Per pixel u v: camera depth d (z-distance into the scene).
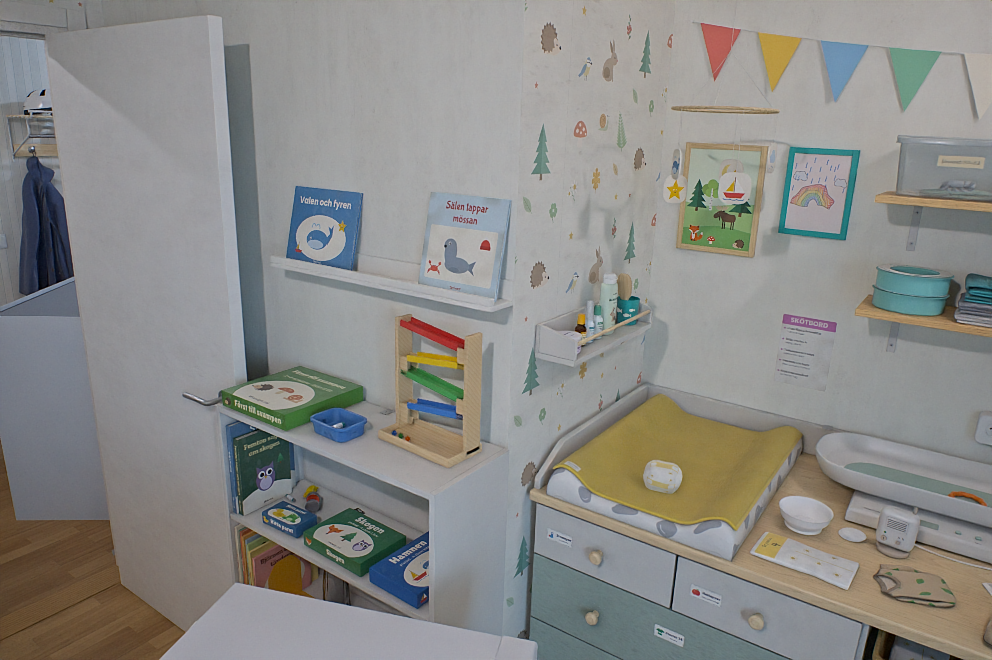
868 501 1.717
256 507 1.988
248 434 1.935
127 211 2.102
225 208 1.833
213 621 1.317
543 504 1.807
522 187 1.543
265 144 1.982
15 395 2.991
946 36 1.672
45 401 3.011
